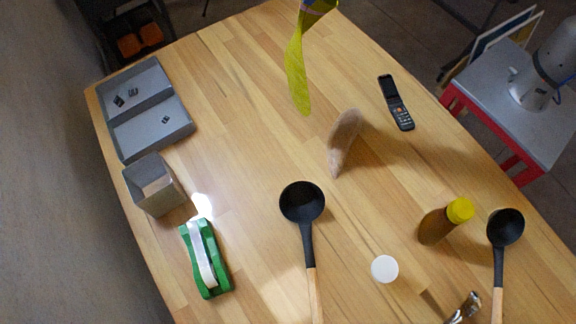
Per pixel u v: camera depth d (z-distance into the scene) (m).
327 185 0.648
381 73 0.790
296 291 0.553
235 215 0.619
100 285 0.492
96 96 0.763
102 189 0.779
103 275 0.525
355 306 0.539
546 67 0.685
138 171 0.589
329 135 0.663
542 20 2.349
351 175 0.659
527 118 0.784
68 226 0.496
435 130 0.711
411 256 0.579
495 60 0.887
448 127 0.715
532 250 0.574
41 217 0.423
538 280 0.544
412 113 0.733
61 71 0.894
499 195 0.634
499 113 0.789
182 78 0.783
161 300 0.737
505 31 1.563
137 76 0.786
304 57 0.813
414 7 2.313
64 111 0.765
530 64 0.740
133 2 2.372
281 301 0.544
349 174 0.660
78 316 0.377
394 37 2.130
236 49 0.829
